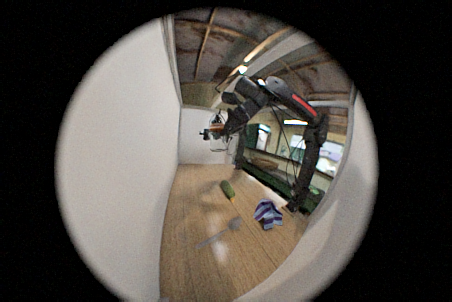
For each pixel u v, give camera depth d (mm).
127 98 52
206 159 847
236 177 625
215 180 543
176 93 320
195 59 717
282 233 190
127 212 70
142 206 115
